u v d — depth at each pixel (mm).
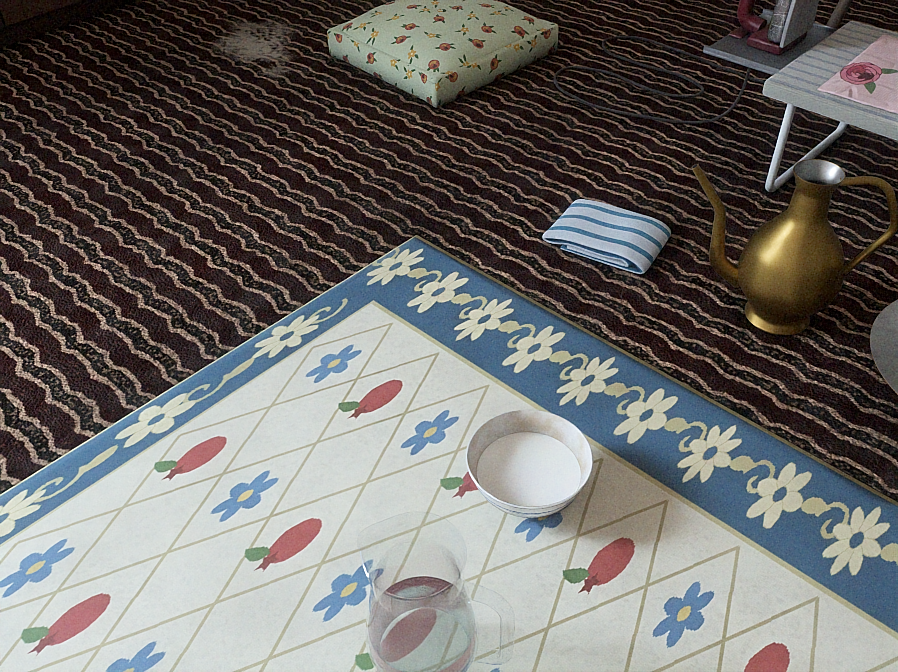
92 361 1349
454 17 1988
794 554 1061
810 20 1591
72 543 1103
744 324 1368
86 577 1066
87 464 1197
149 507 1141
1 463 1204
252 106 1939
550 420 1153
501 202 1635
